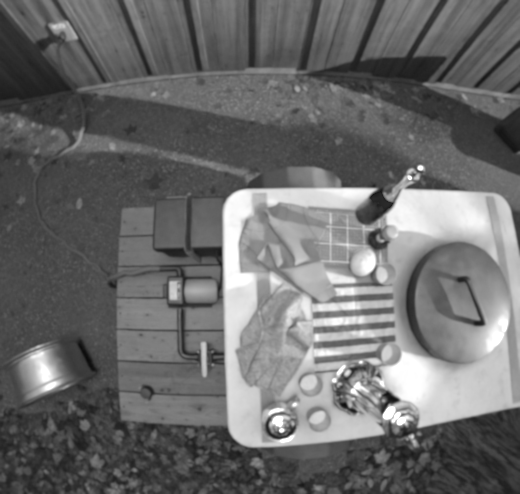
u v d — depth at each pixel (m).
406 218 0.850
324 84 2.161
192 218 1.143
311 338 0.767
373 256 0.760
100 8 1.424
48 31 1.511
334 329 0.776
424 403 0.734
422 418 0.724
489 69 1.924
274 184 1.468
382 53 1.907
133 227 1.372
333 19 1.630
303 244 0.818
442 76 2.068
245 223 0.831
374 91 2.164
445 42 1.725
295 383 0.746
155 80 2.146
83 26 1.523
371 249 0.823
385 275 0.802
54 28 1.482
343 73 2.157
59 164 1.976
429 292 0.746
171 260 1.343
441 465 1.576
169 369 1.239
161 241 1.121
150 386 1.212
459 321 0.726
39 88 1.984
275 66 2.086
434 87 2.212
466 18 1.522
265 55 1.969
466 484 1.397
